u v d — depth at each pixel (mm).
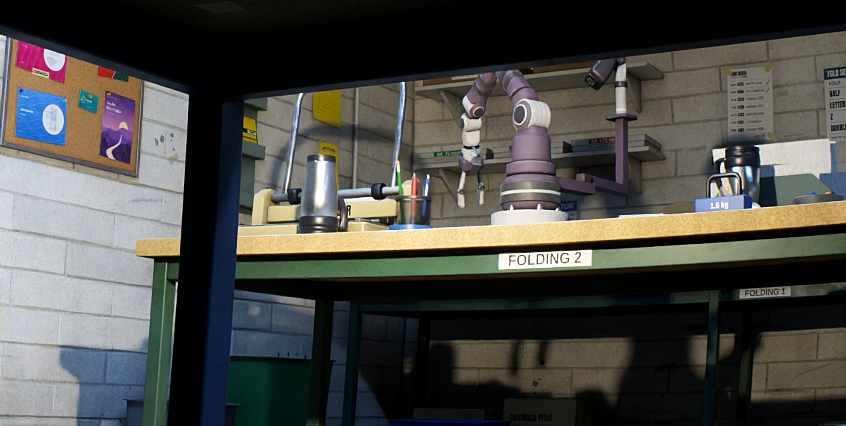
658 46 896
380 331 5260
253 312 4605
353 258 2566
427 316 5230
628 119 2684
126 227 4145
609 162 4817
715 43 870
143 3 1094
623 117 2668
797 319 4117
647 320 4603
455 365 5198
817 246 1857
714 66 4597
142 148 4237
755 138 4404
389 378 5294
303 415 4157
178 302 1167
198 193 1177
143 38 1128
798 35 822
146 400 2864
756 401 4168
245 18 1113
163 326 2882
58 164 3948
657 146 4665
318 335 3375
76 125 4003
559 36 959
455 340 5226
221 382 1147
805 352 4060
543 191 2437
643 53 919
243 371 4104
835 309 4002
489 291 3051
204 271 1154
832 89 4179
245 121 4650
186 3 1083
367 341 5177
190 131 1199
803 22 805
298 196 3116
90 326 3984
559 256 2236
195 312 1151
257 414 4033
